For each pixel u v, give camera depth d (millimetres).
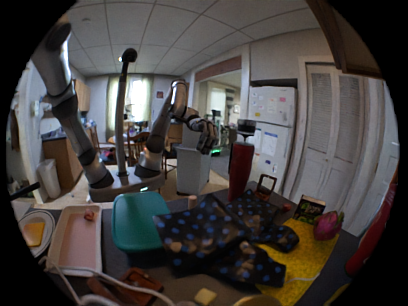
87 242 162
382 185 288
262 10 737
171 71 3736
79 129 324
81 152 424
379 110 294
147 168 730
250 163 365
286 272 143
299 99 1213
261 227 274
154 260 186
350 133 724
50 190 1024
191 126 428
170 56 2528
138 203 269
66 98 186
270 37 1264
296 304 67
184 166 1843
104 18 684
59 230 136
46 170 939
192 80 3458
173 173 2759
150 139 743
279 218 318
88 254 136
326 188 1005
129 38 1426
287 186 1455
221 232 207
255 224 286
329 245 162
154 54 2323
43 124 1009
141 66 3003
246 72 1845
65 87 156
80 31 678
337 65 162
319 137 1096
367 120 481
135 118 3898
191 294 125
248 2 664
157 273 158
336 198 867
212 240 194
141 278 126
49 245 90
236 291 129
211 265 180
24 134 537
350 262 71
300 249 189
